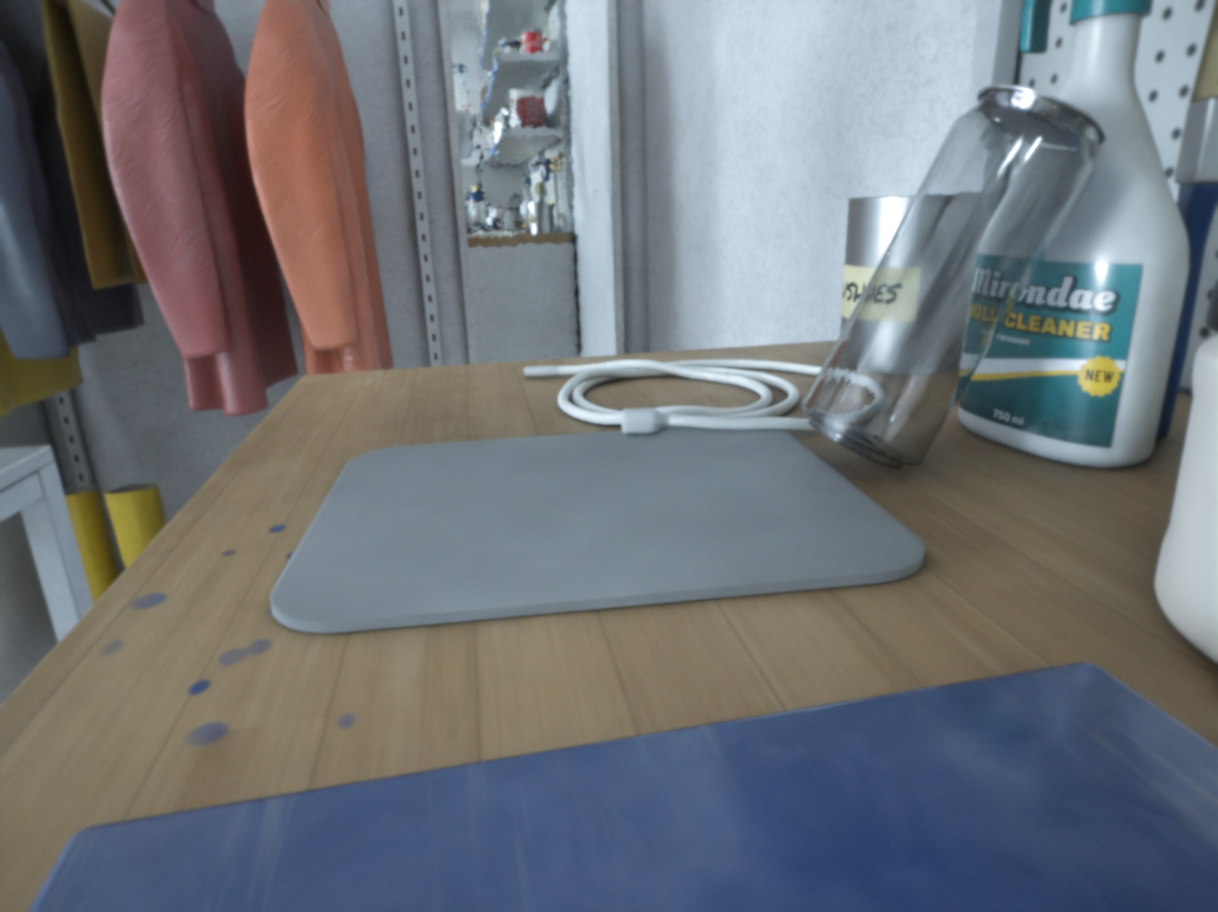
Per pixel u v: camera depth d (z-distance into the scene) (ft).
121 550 5.560
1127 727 0.571
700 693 0.735
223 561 1.048
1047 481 1.228
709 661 0.785
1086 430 1.253
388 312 6.621
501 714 0.715
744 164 4.317
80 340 4.785
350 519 1.134
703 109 4.942
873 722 0.586
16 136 4.223
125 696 0.762
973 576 0.937
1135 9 1.152
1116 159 1.177
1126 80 1.189
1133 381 1.208
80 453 6.439
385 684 0.766
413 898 0.451
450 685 0.761
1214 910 0.426
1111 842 0.472
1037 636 0.809
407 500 1.200
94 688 0.776
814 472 1.258
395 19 5.881
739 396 1.809
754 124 4.125
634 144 6.547
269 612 0.911
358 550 1.031
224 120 5.172
